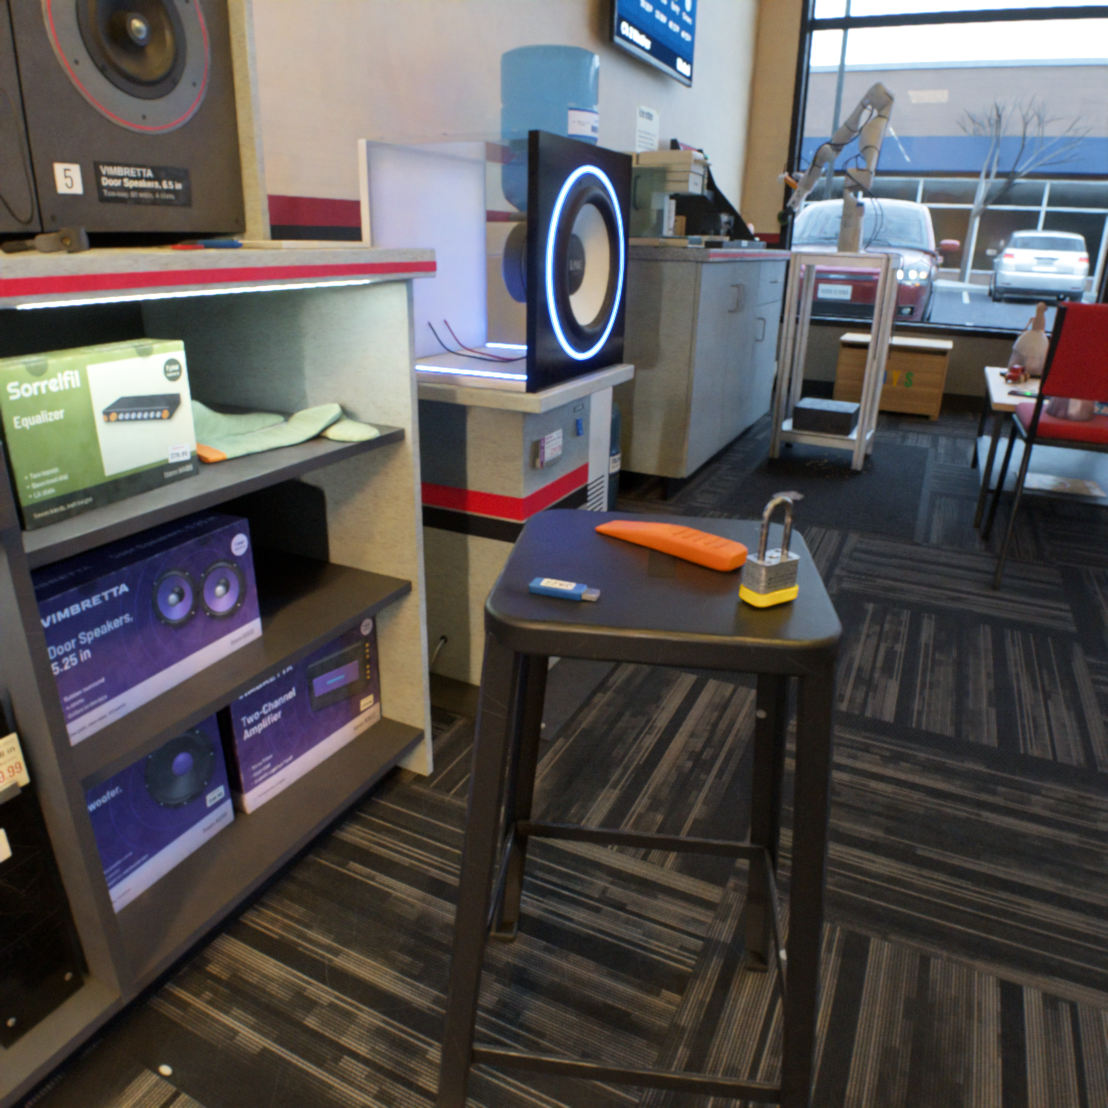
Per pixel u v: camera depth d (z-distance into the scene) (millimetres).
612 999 1022
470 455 1557
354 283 1182
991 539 2695
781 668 572
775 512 2906
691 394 2836
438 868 1237
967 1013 1000
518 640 595
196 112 1113
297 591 1269
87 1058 919
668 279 2739
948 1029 979
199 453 1025
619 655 587
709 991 1035
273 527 1424
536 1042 963
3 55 869
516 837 1045
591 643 587
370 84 1841
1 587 715
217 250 826
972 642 1980
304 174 1712
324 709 1304
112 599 889
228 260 814
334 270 956
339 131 1781
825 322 5063
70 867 840
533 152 1260
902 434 4203
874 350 3232
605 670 1814
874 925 1139
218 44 1122
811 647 566
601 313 1583
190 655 1010
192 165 1125
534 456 1549
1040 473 2955
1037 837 1313
